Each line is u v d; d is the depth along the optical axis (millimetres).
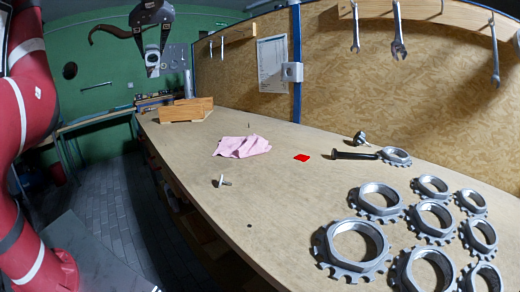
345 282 174
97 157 2334
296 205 334
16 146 94
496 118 208
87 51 1758
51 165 1505
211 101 1136
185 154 561
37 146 1199
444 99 360
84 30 1578
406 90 460
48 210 1106
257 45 909
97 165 2279
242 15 3402
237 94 1165
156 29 2425
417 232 217
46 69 170
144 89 2652
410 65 421
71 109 1838
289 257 226
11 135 80
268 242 255
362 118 618
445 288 94
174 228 1308
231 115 1047
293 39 734
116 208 1436
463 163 337
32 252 91
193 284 862
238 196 366
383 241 203
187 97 1495
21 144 107
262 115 1025
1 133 59
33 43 118
